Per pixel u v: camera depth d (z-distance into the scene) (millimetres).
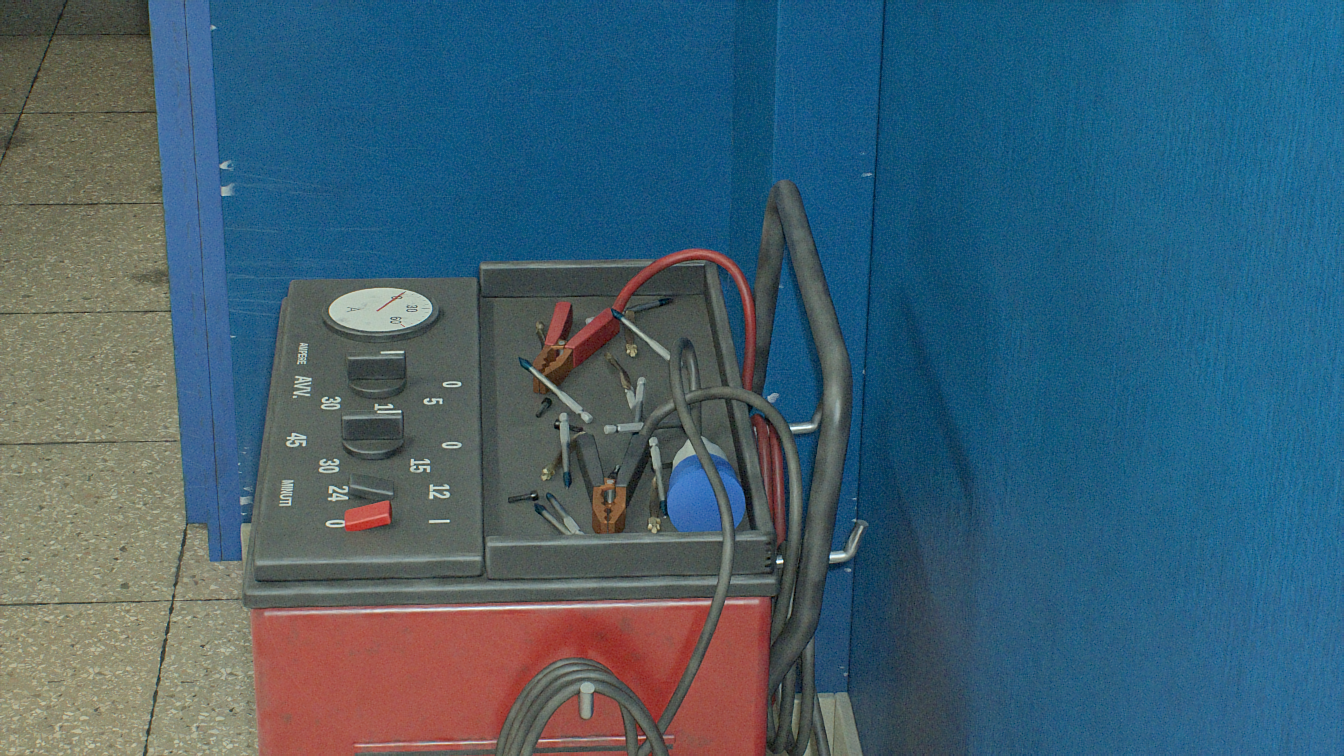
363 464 2048
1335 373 1201
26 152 4359
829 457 1954
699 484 1973
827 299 2052
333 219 2963
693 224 2997
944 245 2197
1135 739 1582
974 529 2085
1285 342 1275
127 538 3243
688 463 1995
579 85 2914
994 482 2001
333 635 1943
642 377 2195
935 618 2272
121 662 2995
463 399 2149
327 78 2890
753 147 2722
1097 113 1650
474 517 1977
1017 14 1887
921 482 2332
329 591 1923
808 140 2542
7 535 3245
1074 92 1712
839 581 2761
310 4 2852
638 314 2347
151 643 3032
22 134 4430
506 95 2913
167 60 2991
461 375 2188
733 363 2187
